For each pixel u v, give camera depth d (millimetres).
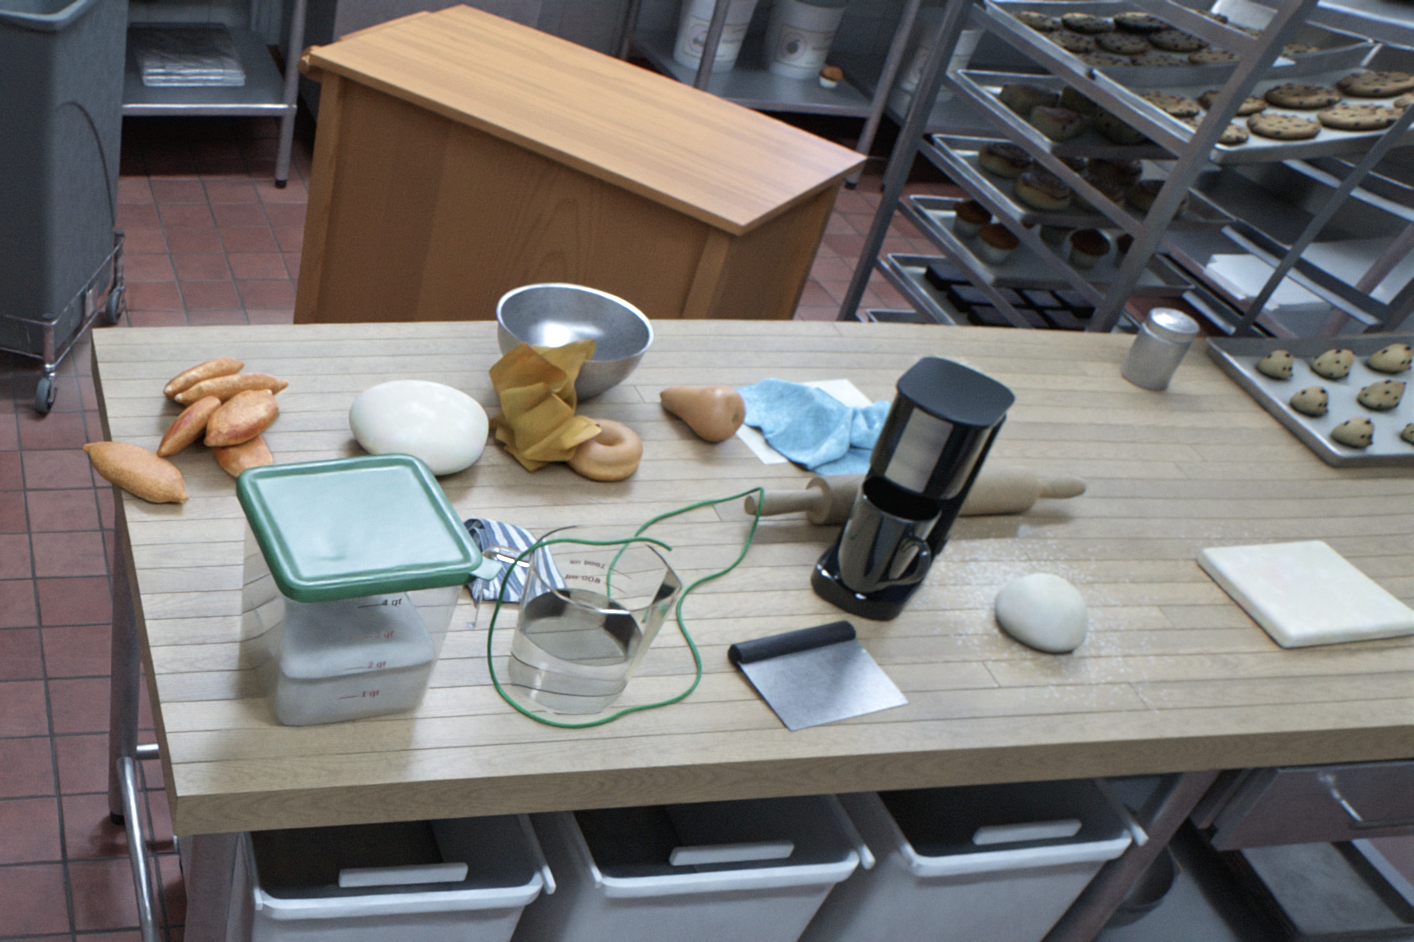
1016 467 1696
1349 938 2129
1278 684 1538
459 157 2536
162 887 2426
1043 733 1452
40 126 2933
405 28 2707
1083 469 1811
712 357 1929
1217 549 1669
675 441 1779
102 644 2841
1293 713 1505
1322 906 2180
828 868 1595
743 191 2285
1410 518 1791
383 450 1660
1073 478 1713
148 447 1708
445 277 2692
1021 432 1860
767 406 1835
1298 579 1640
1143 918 2190
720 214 2215
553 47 2693
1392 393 1957
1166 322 1917
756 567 1612
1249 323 2175
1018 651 1540
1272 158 1985
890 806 2111
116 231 3536
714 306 2350
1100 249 2519
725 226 2216
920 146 2575
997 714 1467
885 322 2868
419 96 2475
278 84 4203
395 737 1393
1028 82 2504
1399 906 2174
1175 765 1501
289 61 4004
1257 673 1548
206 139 4506
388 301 2815
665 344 1945
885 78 4305
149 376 1815
